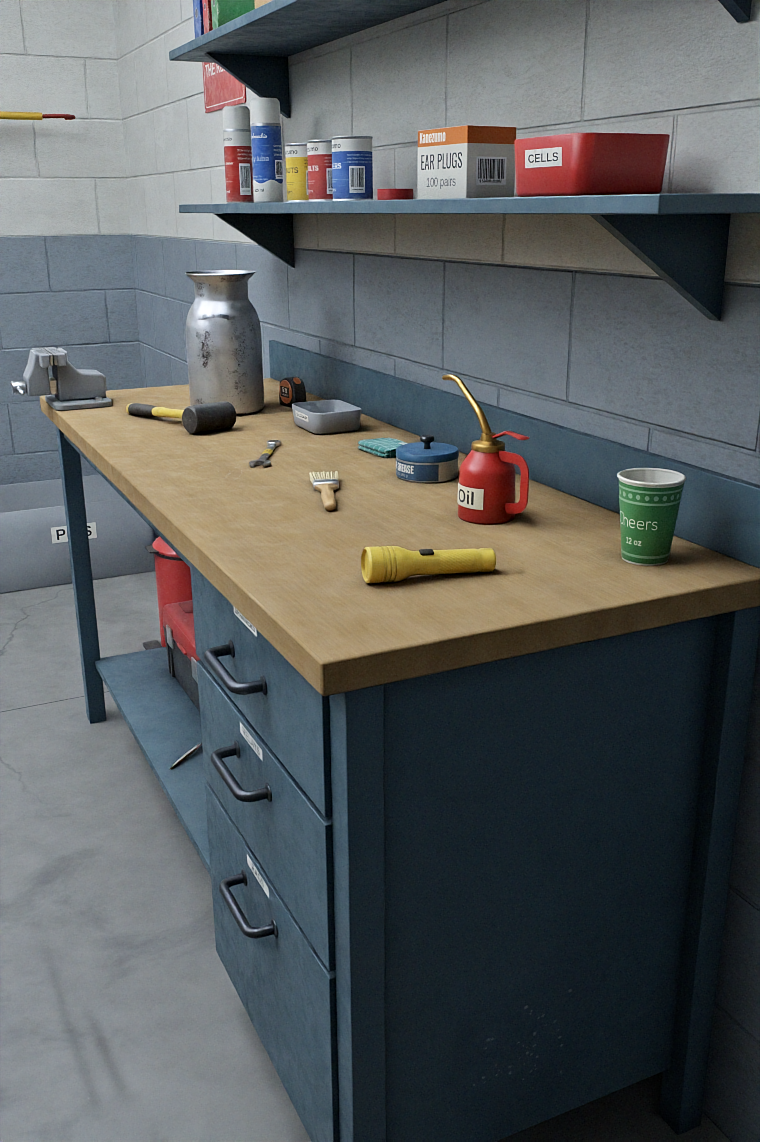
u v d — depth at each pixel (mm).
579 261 1587
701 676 1353
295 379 2390
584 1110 1623
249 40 2211
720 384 1360
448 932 1296
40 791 2526
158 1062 1721
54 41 3788
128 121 3872
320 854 1217
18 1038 1774
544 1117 1478
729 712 1351
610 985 1455
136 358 4238
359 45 2130
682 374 1421
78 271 4049
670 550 1393
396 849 1223
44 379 2404
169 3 3222
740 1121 1540
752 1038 1489
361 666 1080
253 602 1236
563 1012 1430
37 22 3748
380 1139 1308
